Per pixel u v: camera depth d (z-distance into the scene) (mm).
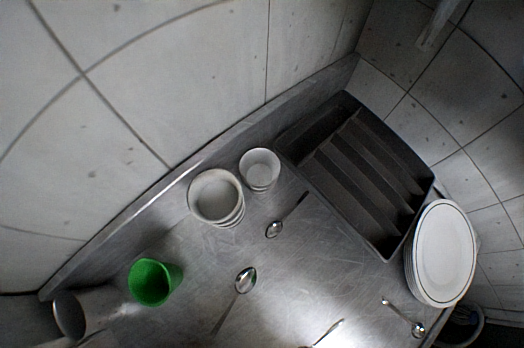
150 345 279
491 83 175
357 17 295
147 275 296
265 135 372
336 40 323
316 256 359
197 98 217
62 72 89
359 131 435
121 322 295
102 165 179
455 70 230
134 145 198
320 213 394
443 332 500
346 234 374
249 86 268
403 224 352
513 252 219
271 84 301
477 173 287
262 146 404
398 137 412
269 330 302
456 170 343
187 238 378
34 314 149
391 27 290
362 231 372
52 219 158
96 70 110
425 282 275
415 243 308
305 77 359
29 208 123
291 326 304
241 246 371
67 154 135
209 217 302
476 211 322
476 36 154
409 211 350
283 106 329
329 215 392
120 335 281
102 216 233
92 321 206
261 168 389
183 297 329
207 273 350
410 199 394
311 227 383
